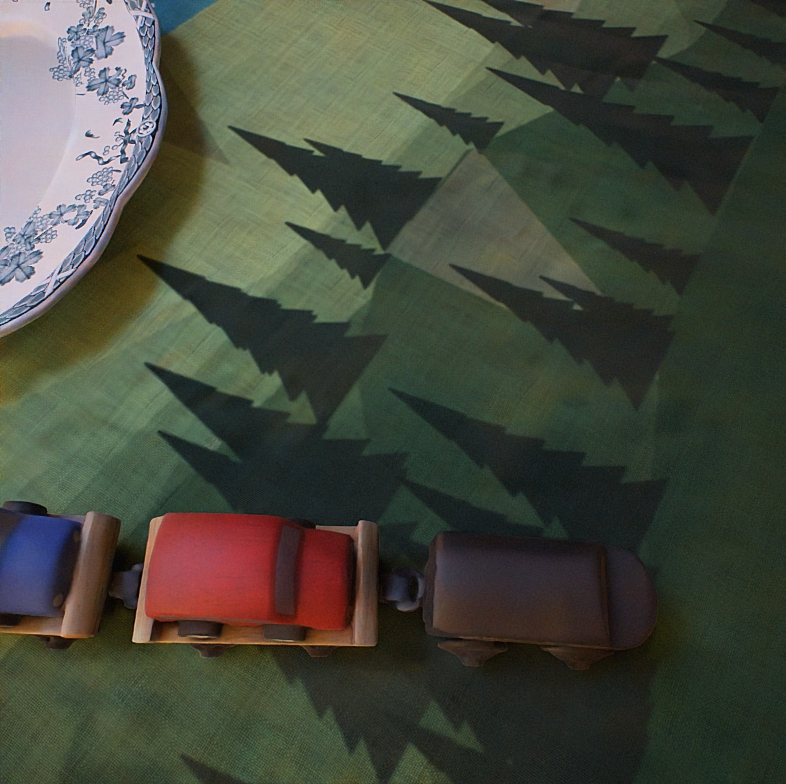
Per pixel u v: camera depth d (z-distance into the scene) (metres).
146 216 0.246
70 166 0.237
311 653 0.170
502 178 0.258
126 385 0.216
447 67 0.284
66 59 0.269
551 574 0.148
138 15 0.259
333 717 0.175
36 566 0.152
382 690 0.178
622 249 0.244
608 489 0.204
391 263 0.239
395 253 0.241
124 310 0.228
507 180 0.257
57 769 0.169
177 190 0.252
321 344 0.224
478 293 0.234
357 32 0.293
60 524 0.161
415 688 0.179
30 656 0.180
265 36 0.290
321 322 0.228
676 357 0.225
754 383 0.221
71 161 0.238
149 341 0.223
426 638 0.184
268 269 0.237
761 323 0.231
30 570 0.151
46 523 0.160
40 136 0.253
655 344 0.227
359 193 0.253
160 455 0.206
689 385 0.220
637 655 0.183
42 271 0.211
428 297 0.233
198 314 0.228
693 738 0.175
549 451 0.209
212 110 0.270
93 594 0.161
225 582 0.142
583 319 0.230
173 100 0.273
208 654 0.169
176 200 0.250
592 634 0.146
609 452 0.209
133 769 0.169
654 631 0.186
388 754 0.172
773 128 0.272
